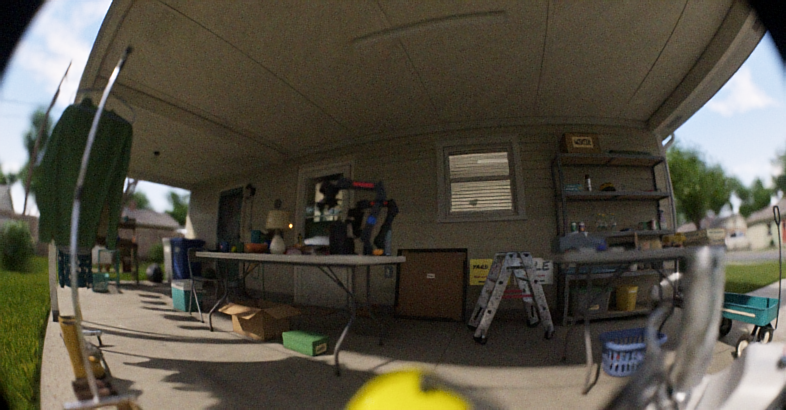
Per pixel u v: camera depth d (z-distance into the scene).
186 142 3.133
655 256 0.846
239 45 1.558
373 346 2.027
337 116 3.016
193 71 1.696
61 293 1.428
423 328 2.590
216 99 2.264
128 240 3.705
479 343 2.024
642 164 2.184
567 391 1.021
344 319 2.946
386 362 1.687
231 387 1.081
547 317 1.958
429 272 3.074
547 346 1.746
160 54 1.292
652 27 0.852
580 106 2.344
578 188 2.324
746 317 0.421
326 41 1.714
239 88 2.168
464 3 1.300
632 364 0.974
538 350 1.695
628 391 0.316
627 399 0.324
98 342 0.941
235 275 4.348
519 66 1.919
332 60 1.969
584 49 1.461
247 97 2.362
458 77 2.219
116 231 0.820
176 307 2.496
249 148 3.383
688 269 0.448
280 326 2.129
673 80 1.264
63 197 0.501
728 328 0.696
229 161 4.192
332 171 3.717
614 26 1.068
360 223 1.914
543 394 1.053
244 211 4.410
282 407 0.997
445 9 1.381
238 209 4.426
